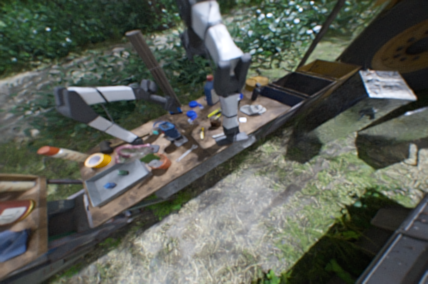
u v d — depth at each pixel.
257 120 0.727
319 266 0.876
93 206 0.503
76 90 0.321
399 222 0.732
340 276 0.735
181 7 0.287
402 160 1.215
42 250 0.488
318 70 1.580
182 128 0.768
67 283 0.995
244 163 1.409
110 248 1.097
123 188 0.535
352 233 0.852
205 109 0.849
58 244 0.545
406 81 1.399
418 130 1.048
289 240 0.977
